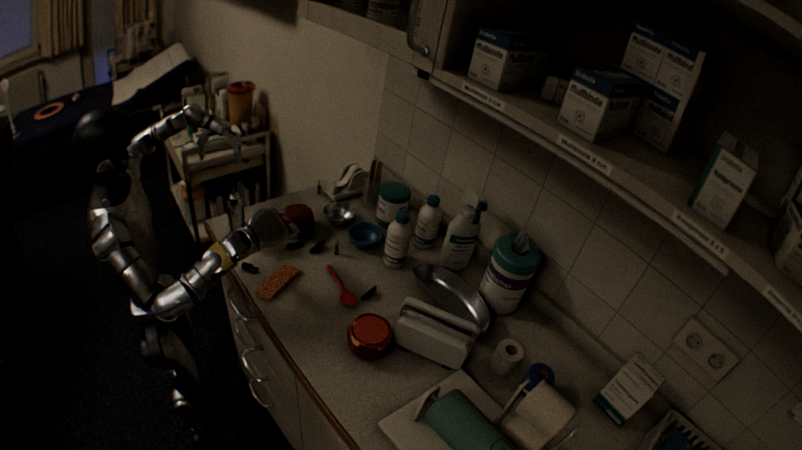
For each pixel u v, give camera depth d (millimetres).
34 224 2049
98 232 685
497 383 859
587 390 871
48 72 2582
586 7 684
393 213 1149
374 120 1342
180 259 2134
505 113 572
